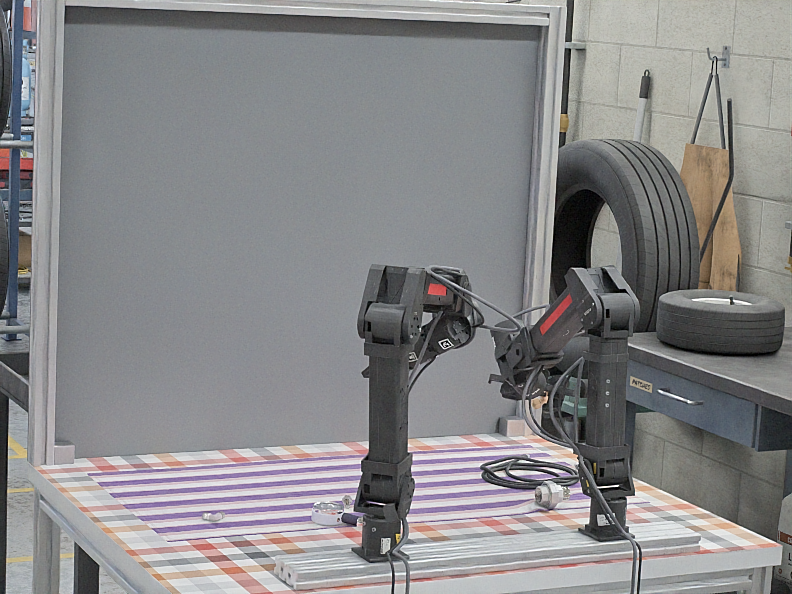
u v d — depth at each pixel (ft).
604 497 10.494
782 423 14.953
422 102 12.719
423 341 10.606
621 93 20.581
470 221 13.021
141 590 10.183
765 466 18.492
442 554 10.092
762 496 18.545
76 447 12.079
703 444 19.400
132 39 11.800
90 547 10.915
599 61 20.954
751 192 18.581
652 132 20.074
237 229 12.304
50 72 11.511
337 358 12.761
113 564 10.617
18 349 29.955
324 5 12.198
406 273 9.820
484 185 13.022
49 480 11.540
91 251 11.911
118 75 11.800
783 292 18.175
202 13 11.966
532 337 11.099
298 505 11.264
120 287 12.031
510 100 13.000
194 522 10.800
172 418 12.326
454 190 12.930
